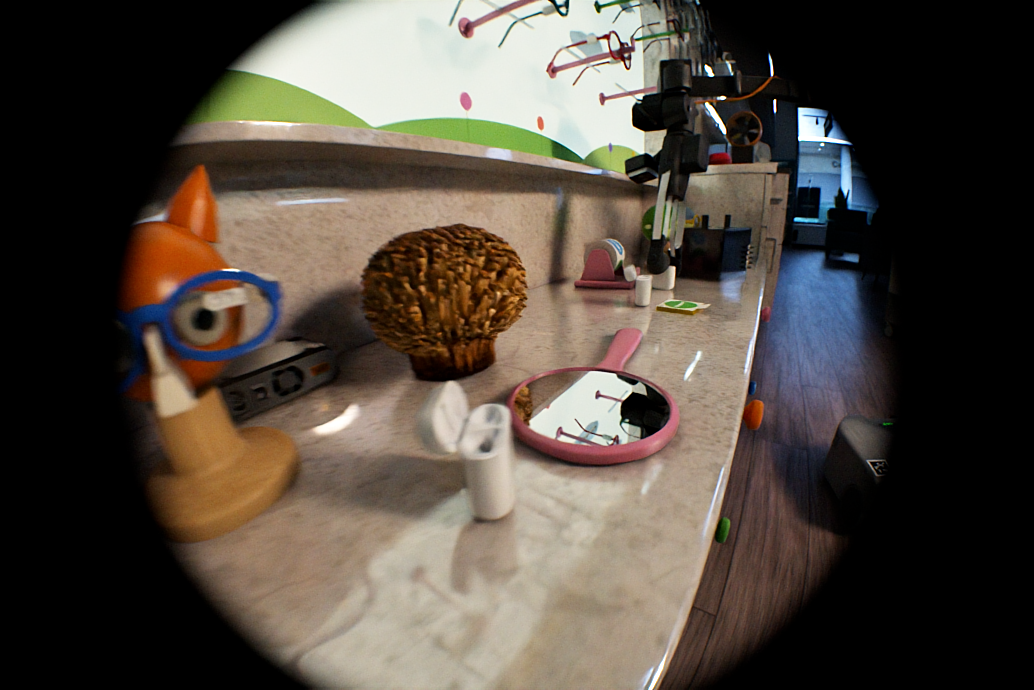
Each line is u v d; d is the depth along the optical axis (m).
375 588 0.126
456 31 0.423
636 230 1.086
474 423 0.169
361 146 0.291
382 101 0.368
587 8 0.663
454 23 0.417
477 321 0.262
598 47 0.723
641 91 0.711
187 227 0.155
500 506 0.148
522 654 0.102
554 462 0.193
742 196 1.000
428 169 0.437
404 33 0.366
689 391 0.258
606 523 0.151
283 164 0.304
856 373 1.296
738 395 0.246
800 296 2.577
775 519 0.704
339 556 0.140
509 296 0.280
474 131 0.485
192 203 0.155
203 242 0.157
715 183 1.035
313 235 0.341
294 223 0.324
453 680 0.094
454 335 0.279
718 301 0.506
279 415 0.260
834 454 0.737
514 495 0.172
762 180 0.951
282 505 0.169
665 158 0.534
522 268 0.300
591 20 0.683
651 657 0.096
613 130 0.846
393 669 0.097
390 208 0.406
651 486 0.170
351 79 0.334
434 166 0.438
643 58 0.941
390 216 0.408
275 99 0.282
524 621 0.112
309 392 0.297
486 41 0.467
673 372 0.290
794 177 6.178
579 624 0.110
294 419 0.253
